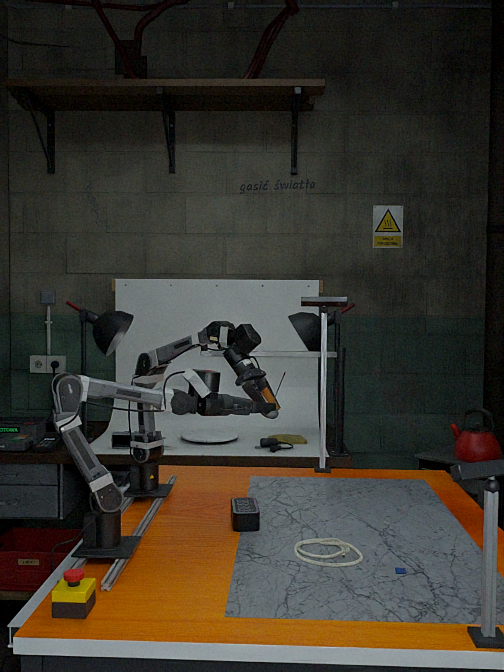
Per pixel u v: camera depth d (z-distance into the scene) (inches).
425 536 70.18
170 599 54.90
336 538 67.66
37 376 133.93
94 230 132.35
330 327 132.13
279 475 94.74
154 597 55.25
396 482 91.37
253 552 65.31
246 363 74.75
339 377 104.35
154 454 82.63
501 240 115.86
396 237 130.85
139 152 131.45
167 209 131.79
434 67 129.26
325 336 96.21
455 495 85.45
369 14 129.13
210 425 124.94
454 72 129.31
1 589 109.17
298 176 130.90
